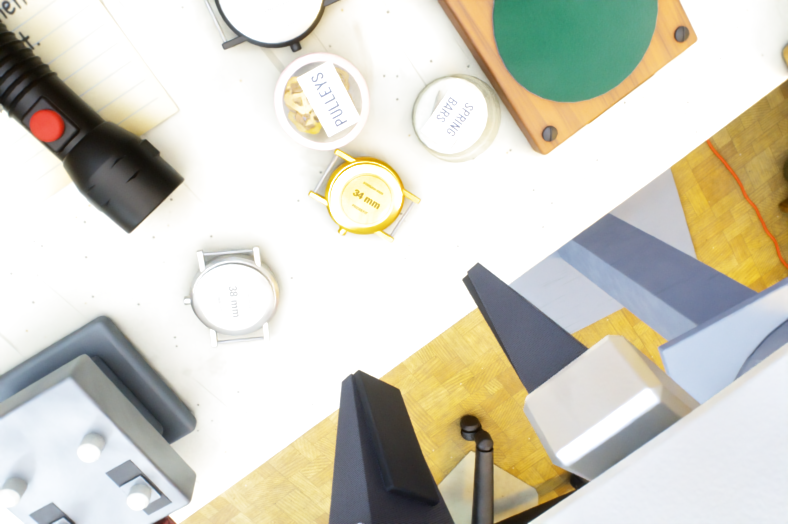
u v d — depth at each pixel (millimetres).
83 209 243
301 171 251
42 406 219
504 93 240
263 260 263
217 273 249
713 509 56
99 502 238
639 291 944
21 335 259
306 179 253
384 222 252
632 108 263
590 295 1352
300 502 1462
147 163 216
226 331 259
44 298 254
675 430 62
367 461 107
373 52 238
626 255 1019
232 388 284
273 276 260
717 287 839
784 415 55
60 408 220
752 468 55
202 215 252
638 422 72
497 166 263
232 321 257
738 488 55
